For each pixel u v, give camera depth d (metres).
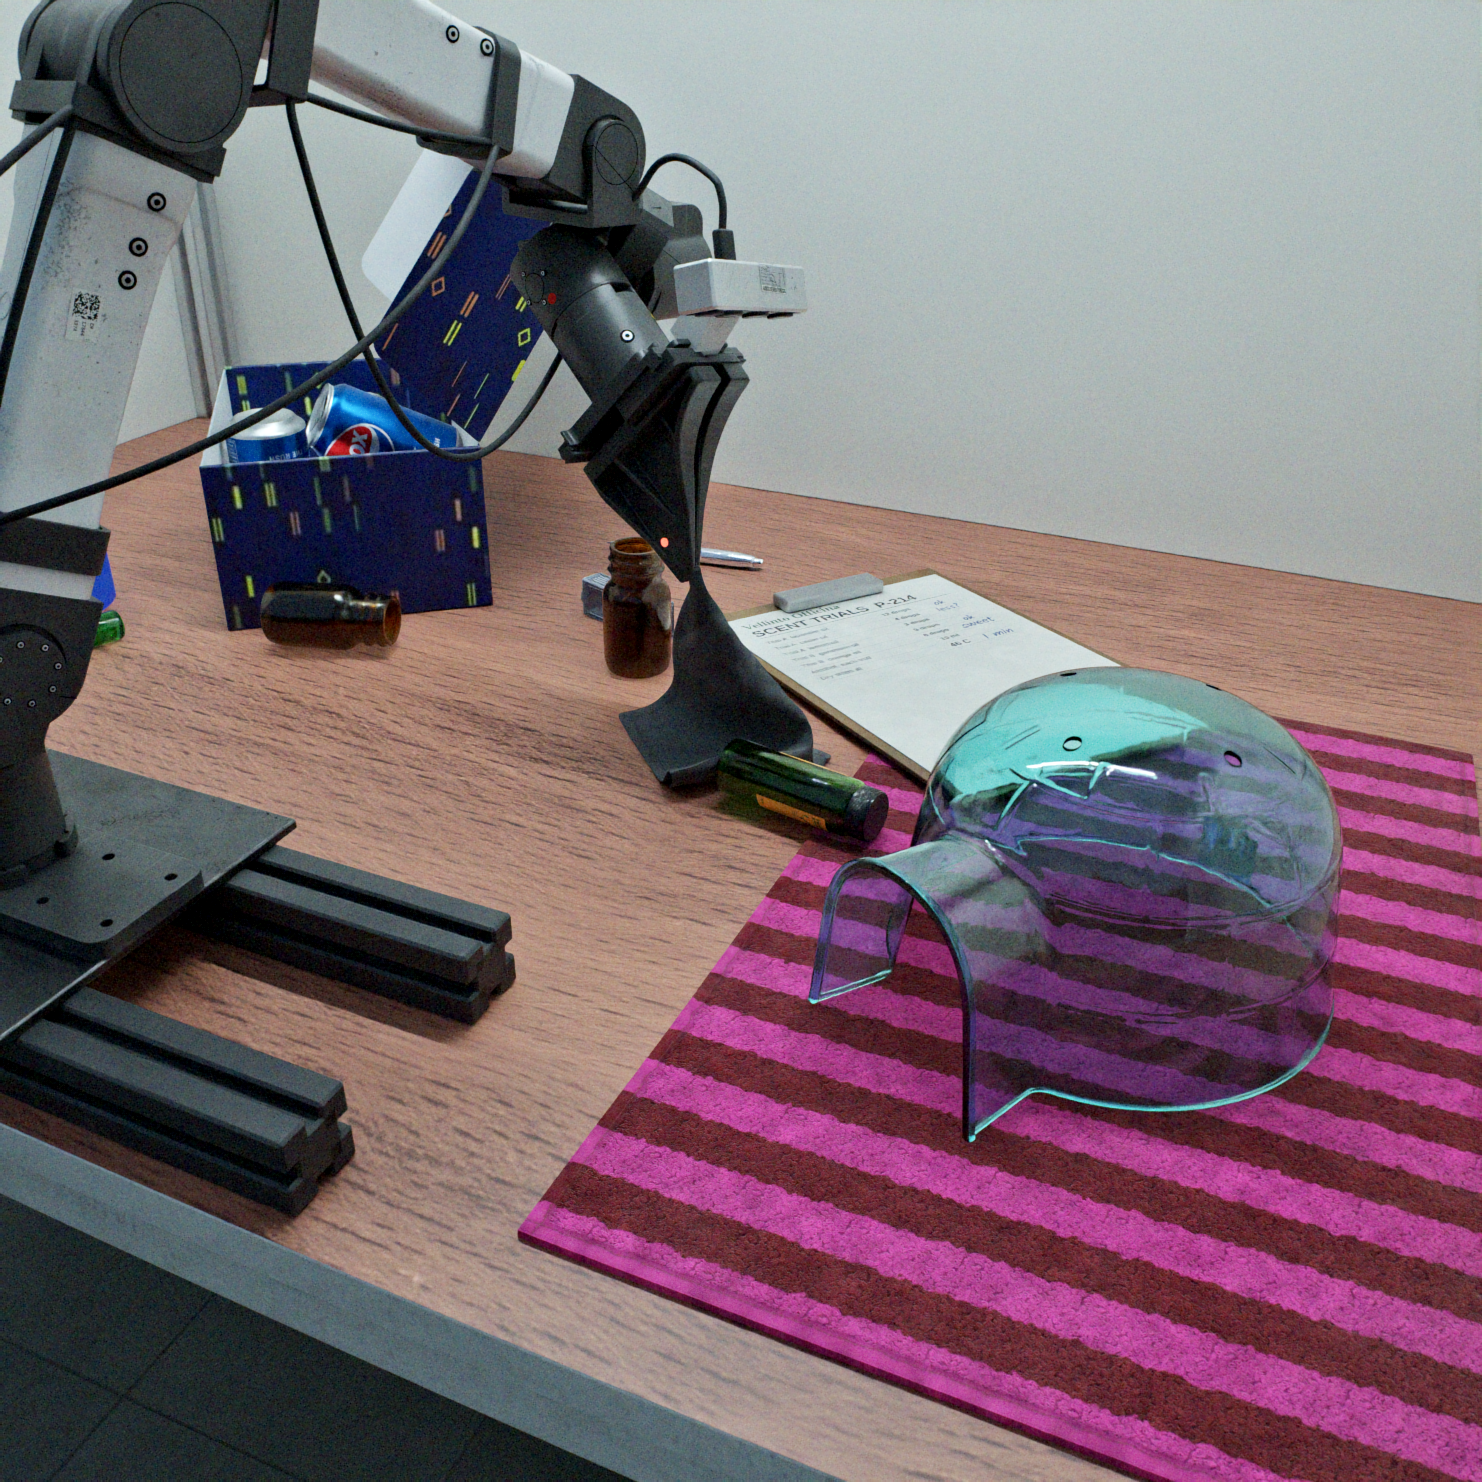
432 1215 0.535
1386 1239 0.524
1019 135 1.081
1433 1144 0.569
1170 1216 0.534
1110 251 1.092
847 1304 0.497
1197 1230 0.528
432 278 0.630
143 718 0.893
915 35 1.079
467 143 0.671
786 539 1.198
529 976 0.667
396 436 1.117
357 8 0.618
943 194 1.125
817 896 0.722
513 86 0.686
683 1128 0.573
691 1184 0.546
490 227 0.926
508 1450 1.239
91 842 0.663
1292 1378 0.470
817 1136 0.570
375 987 0.649
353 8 0.617
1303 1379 0.470
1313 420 1.086
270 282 1.441
